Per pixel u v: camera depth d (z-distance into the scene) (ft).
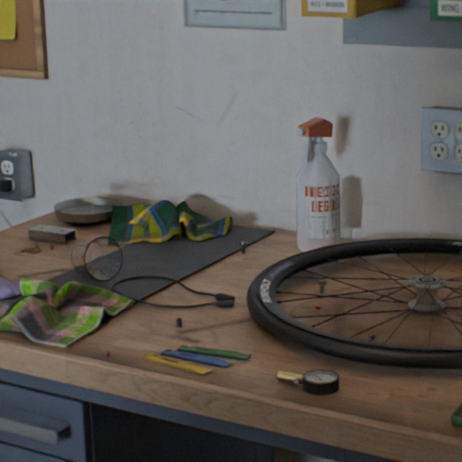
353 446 5.270
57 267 7.470
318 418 5.331
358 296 6.795
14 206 9.422
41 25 8.787
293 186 8.062
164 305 6.698
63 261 7.586
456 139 7.211
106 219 8.353
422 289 6.437
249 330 6.326
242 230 8.089
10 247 7.916
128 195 8.808
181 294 6.912
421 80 7.406
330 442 5.328
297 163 8.004
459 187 7.445
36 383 6.431
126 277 7.183
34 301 6.400
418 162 7.548
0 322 6.401
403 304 6.647
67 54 8.788
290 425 5.419
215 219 8.457
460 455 5.004
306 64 7.791
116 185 8.844
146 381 5.800
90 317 6.454
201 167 8.413
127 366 5.896
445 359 5.609
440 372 5.719
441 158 7.284
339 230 7.651
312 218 7.543
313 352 6.005
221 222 7.997
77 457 6.419
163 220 8.041
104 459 6.532
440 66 7.320
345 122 7.746
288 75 7.879
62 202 8.640
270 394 5.527
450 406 5.348
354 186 7.823
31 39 8.879
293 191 8.072
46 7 8.784
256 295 6.520
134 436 6.755
